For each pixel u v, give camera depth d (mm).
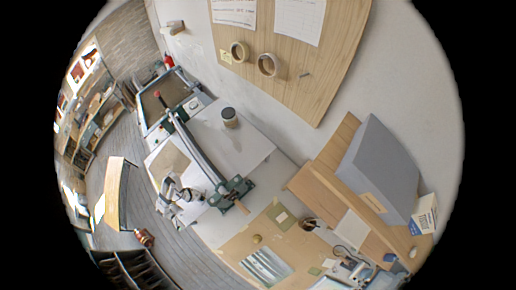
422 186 181
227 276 1062
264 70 467
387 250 361
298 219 699
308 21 231
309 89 403
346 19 161
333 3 148
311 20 223
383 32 122
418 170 177
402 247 129
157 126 992
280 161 869
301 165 831
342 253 553
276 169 845
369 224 208
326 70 309
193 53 928
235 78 737
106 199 964
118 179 1164
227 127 758
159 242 1176
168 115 643
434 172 126
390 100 214
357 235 470
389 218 174
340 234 488
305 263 553
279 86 501
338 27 192
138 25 1301
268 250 607
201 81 1255
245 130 768
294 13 235
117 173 1202
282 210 728
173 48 1285
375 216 208
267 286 473
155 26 1529
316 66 324
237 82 752
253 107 815
